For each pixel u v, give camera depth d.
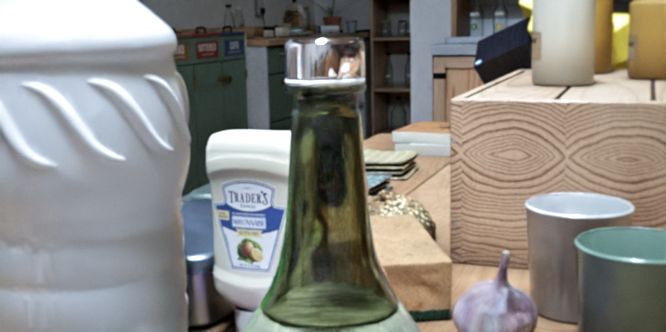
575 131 0.687
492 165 0.718
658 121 0.661
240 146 0.545
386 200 0.830
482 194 0.726
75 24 0.263
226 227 0.562
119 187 0.271
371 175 1.085
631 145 0.672
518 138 0.706
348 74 0.289
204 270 0.584
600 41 0.981
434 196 1.029
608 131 0.677
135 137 0.272
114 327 0.280
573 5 0.812
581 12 0.815
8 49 0.257
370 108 6.499
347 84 0.289
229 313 0.624
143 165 0.275
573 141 0.689
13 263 0.272
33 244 0.270
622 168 0.677
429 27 3.739
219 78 4.396
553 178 0.700
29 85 0.258
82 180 0.264
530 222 0.604
